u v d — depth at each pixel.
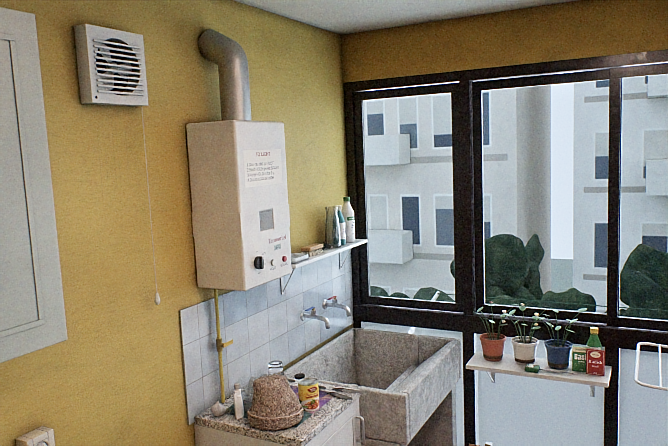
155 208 2.038
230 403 2.325
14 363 1.595
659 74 2.562
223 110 2.199
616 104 2.652
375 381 3.300
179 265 2.146
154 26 2.018
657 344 2.585
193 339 2.207
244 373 2.489
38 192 1.293
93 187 1.810
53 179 1.689
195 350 2.218
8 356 1.240
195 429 2.225
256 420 2.093
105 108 1.844
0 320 1.223
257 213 2.180
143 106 1.981
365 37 3.151
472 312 3.070
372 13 2.737
